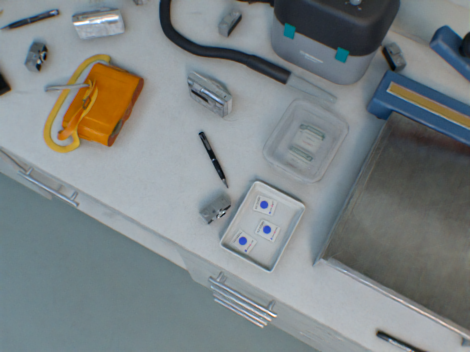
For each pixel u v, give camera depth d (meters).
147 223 1.006
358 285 0.968
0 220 1.927
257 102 1.103
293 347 1.779
